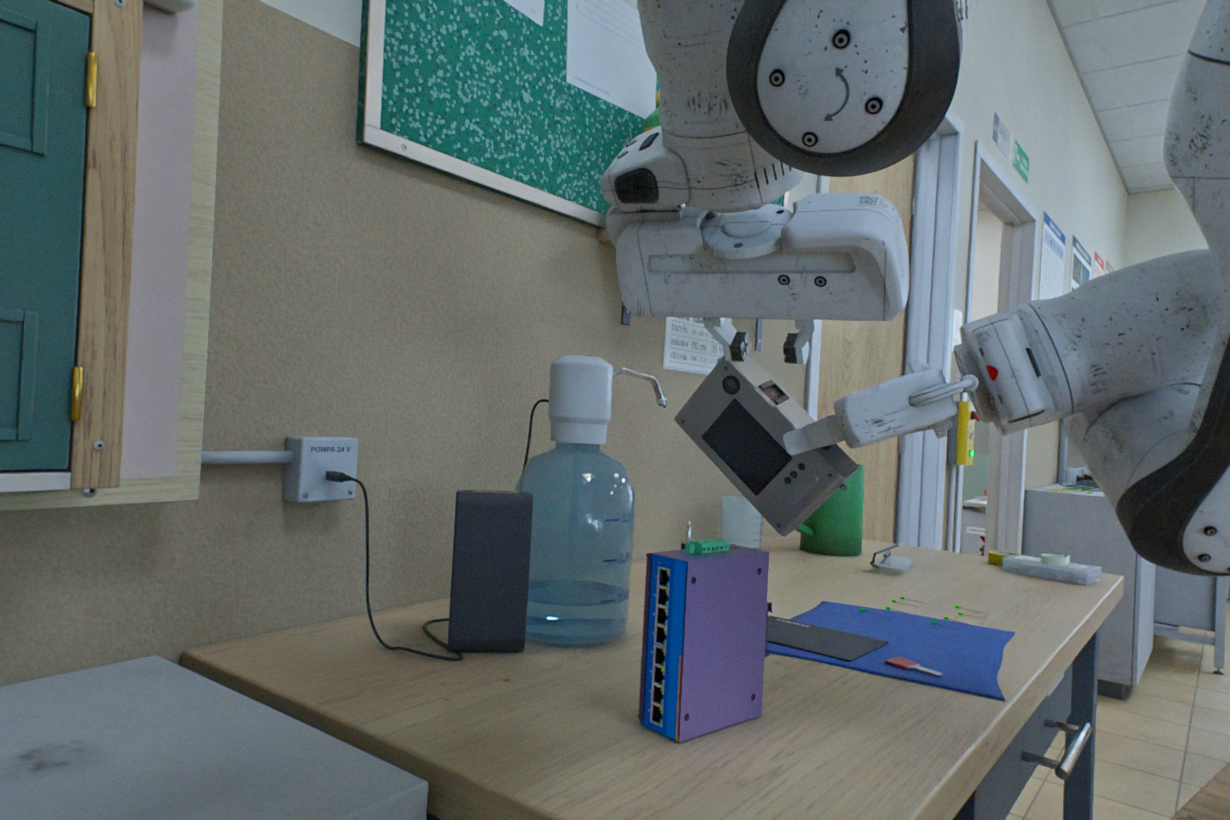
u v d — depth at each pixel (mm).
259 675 673
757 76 353
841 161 363
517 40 1023
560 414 827
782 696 686
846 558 1420
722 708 605
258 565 789
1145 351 541
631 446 1273
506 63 1009
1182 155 502
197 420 680
